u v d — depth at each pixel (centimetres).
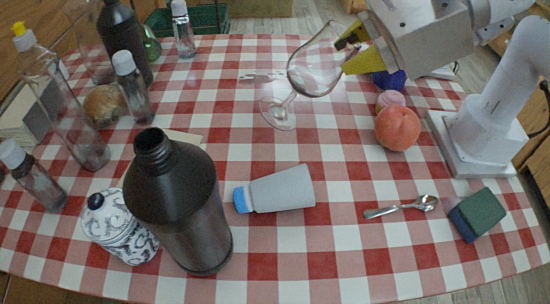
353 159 45.7
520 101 33.5
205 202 20.8
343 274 33.6
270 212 39.3
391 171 44.2
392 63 25.6
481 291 93.6
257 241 36.5
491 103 37.8
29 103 46.0
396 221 38.4
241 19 247.4
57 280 30.7
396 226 37.8
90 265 32.8
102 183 41.6
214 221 24.5
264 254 35.3
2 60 46.9
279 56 66.0
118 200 28.1
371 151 46.9
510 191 41.4
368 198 40.9
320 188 42.0
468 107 42.2
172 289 31.8
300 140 48.2
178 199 19.4
